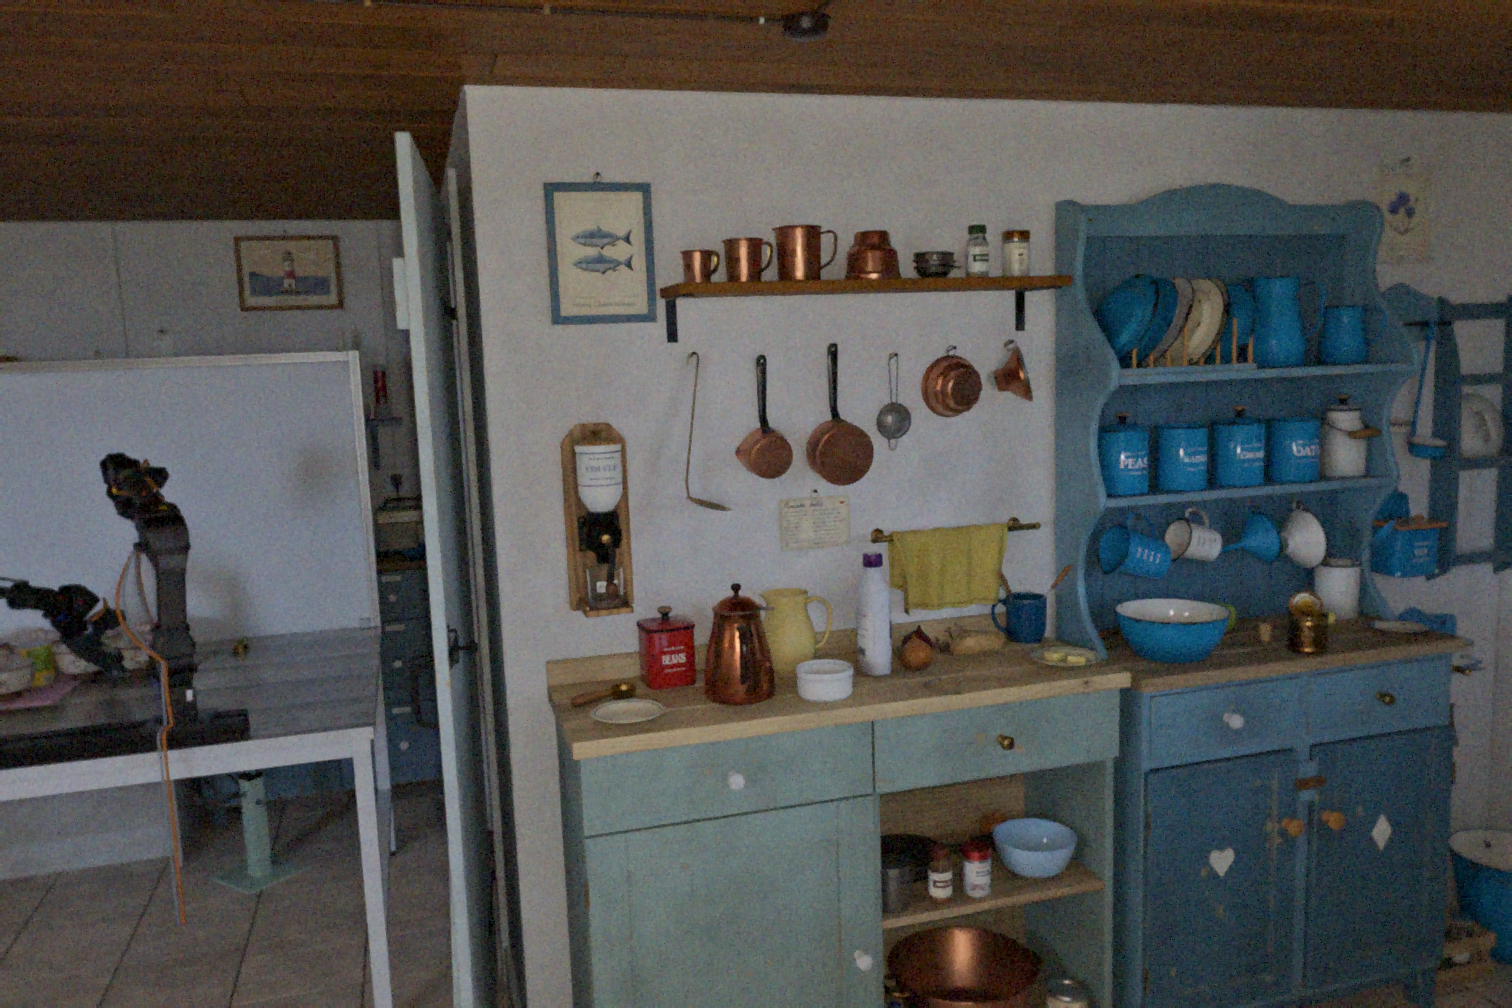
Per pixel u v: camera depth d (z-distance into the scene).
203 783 3.764
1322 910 2.433
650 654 2.204
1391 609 2.845
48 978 2.927
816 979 2.139
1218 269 2.557
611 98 2.176
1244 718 2.334
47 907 3.313
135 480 2.517
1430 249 2.726
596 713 2.036
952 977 2.547
